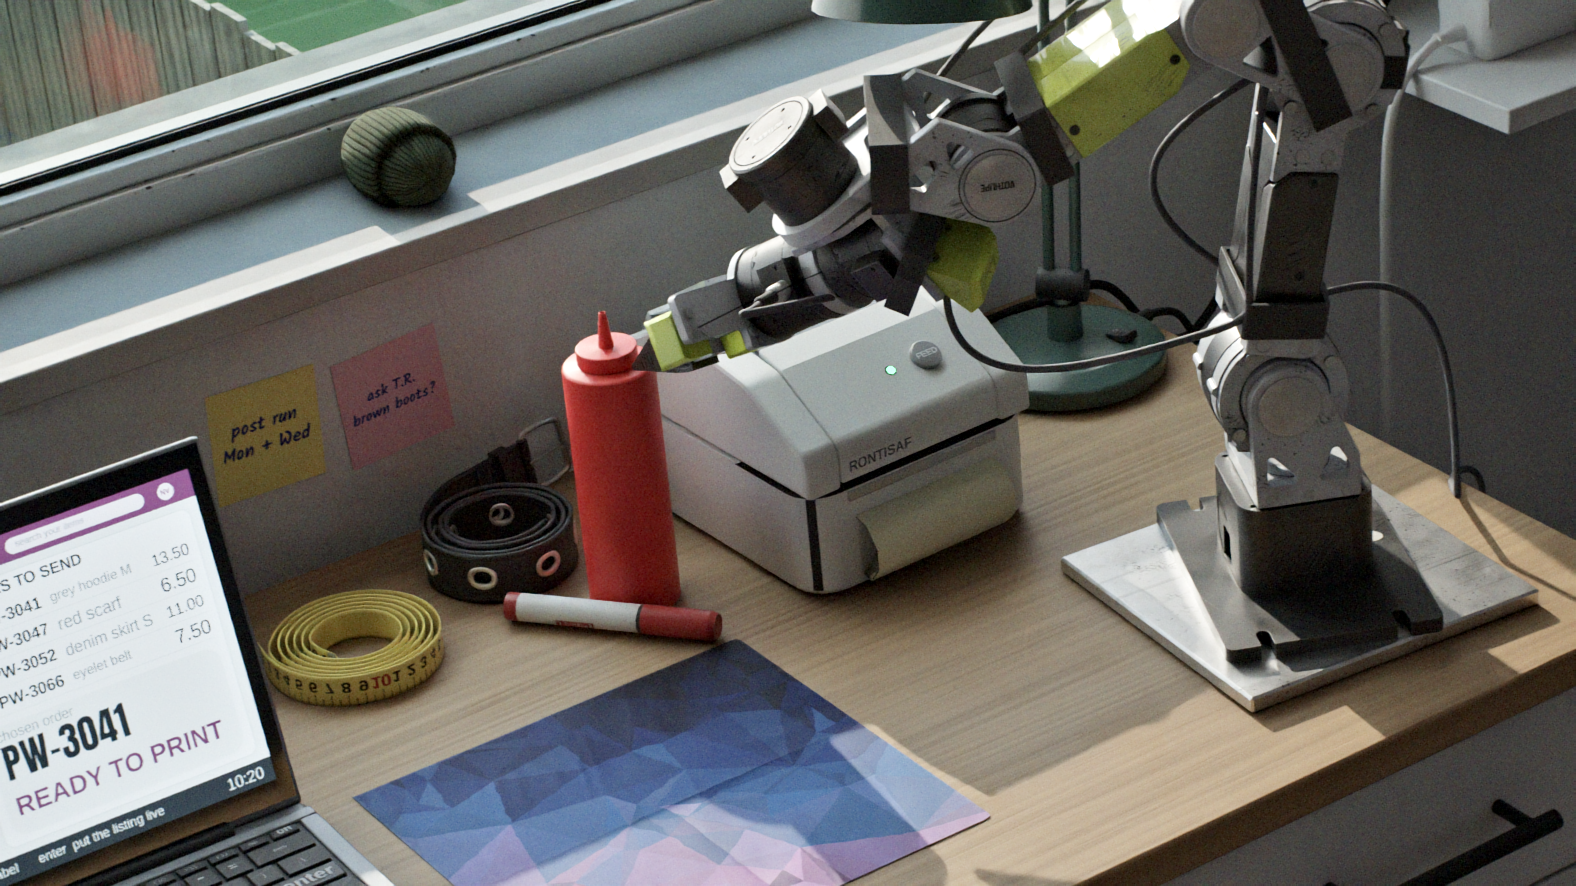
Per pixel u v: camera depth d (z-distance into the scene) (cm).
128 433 242.9
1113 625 233.8
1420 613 228.1
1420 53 270.2
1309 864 223.4
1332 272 296.6
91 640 215.3
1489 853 226.1
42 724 214.3
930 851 214.5
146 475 216.2
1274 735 221.7
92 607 215.2
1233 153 286.8
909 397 238.7
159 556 216.9
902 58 265.5
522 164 255.3
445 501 247.6
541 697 232.2
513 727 229.6
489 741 228.3
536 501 247.3
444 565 242.5
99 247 248.9
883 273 218.0
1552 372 314.2
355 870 214.8
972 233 221.0
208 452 246.6
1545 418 315.6
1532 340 311.6
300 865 215.6
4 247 245.2
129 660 216.4
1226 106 284.8
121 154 250.1
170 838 218.3
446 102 259.7
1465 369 308.4
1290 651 227.0
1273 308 222.5
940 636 234.4
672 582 239.6
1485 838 231.3
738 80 264.6
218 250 247.5
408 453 255.1
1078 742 222.9
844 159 217.9
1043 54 221.1
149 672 217.1
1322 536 229.8
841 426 236.2
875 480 237.6
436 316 252.7
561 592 243.0
